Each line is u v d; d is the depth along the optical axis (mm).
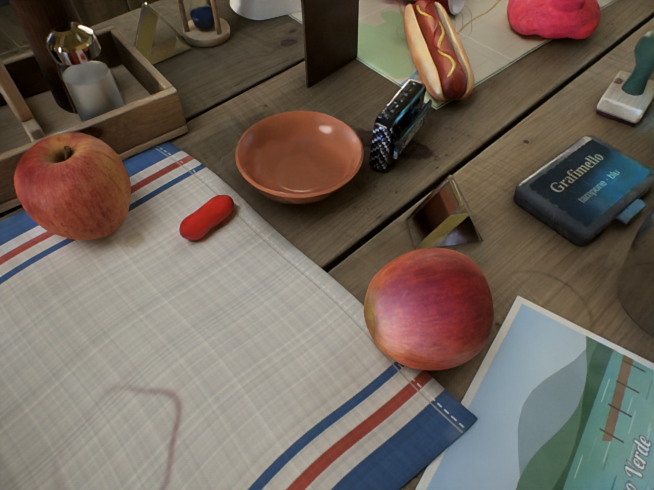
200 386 288
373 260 345
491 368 296
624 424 276
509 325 313
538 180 370
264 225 362
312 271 337
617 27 532
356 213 371
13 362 297
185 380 291
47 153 314
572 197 360
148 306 321
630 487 257
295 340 306
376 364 296
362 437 271
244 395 285
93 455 265
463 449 268
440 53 447
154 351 302
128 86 452
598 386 289
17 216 366
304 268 339
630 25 534
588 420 278
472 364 298
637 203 361
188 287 330
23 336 308
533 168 401
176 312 318
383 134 364
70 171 303
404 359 262
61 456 265
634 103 424
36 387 288
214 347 303
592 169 377
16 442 270
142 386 288
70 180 302
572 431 274
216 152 411
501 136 443
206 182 388
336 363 297
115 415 278
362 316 316
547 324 314
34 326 312
